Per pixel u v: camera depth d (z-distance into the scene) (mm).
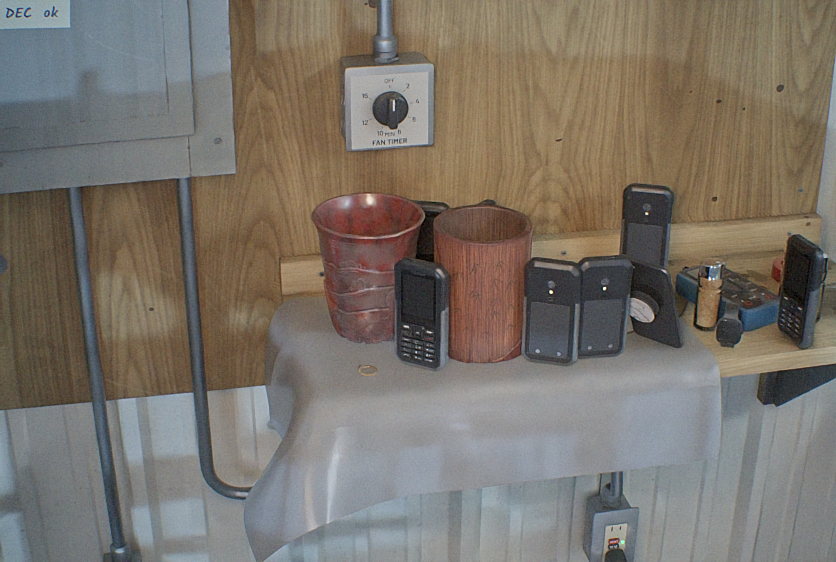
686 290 1695
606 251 1779
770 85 1743
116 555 1834
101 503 1856
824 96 1767
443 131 1677
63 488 1833
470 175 1711
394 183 1694
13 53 1413
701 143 1760
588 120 1711
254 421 1847
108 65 1443
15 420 1766
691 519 2097
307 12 1572
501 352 1552
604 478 2016
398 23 1602
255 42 1575
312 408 1476
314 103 1625
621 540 1987
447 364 1538
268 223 1682
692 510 2089
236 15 1556
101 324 1694
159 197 1636
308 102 1623
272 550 1444
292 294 1711
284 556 1962
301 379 1530
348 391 1493
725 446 2045
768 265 1796
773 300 1638
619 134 1729
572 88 1687
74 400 1733
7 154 1473
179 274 1687
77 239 1615
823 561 2202
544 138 1710
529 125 1697
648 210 1700
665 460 1569
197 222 1661
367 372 1538
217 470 1872
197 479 1867
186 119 1491
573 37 1656
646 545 2101
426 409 1496
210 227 1668
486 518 2008
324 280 1595
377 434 1486
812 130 1787
